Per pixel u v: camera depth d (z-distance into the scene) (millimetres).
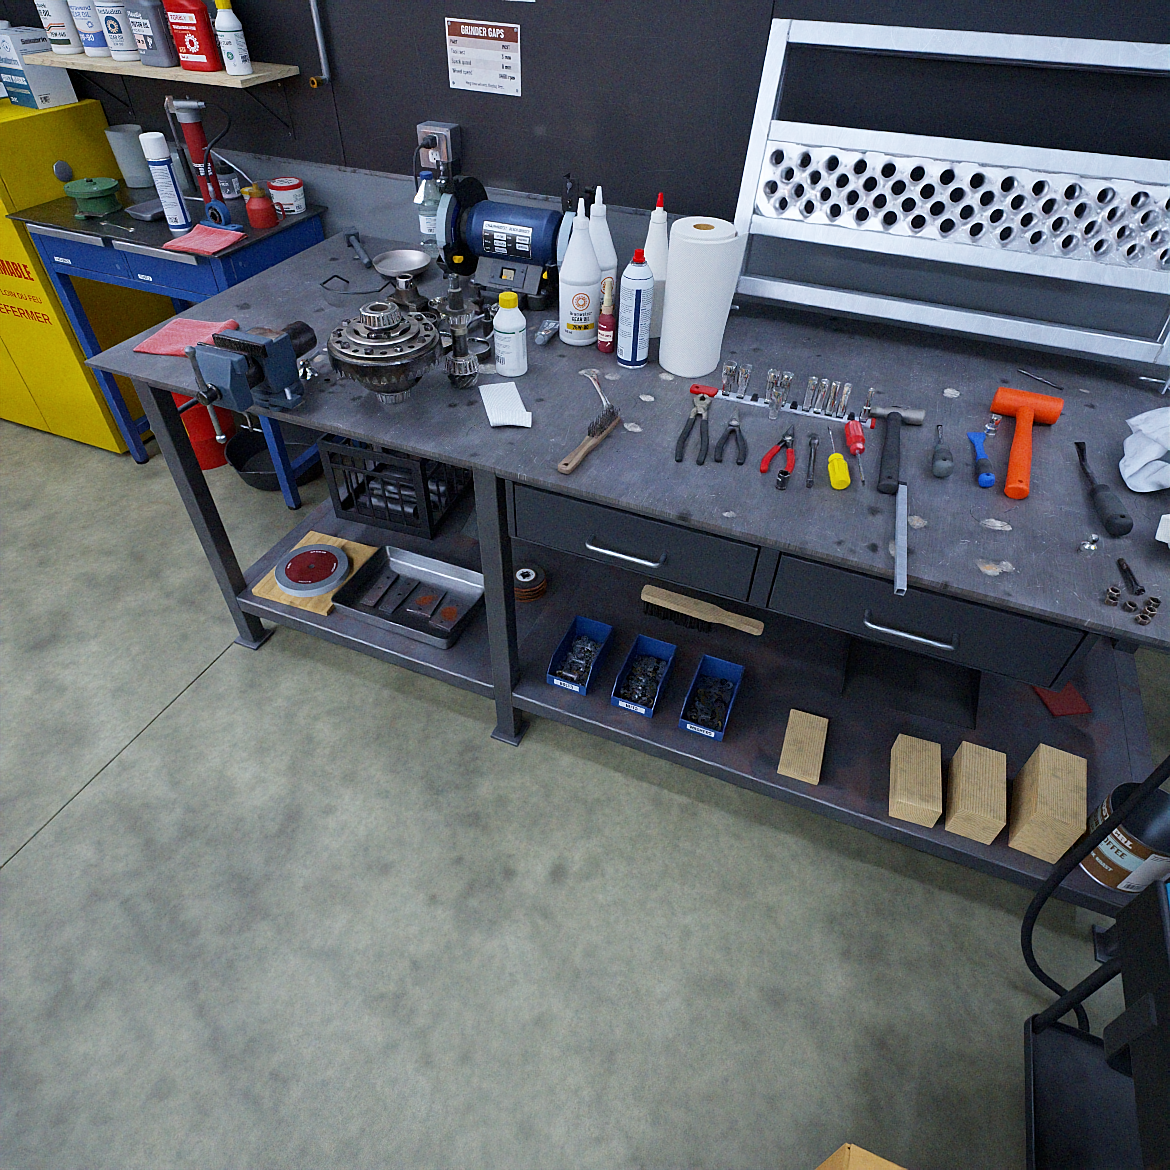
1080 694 1862
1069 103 1548
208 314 1771
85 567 2449
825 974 1559
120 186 2502
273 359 1407
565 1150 1335
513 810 1826
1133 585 1107
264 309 1797
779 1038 1471
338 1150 1330
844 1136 1356
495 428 1416
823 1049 1458
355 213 2362
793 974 1558
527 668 1898
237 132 2345
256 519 2647
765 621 2033
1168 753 1977
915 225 1791
